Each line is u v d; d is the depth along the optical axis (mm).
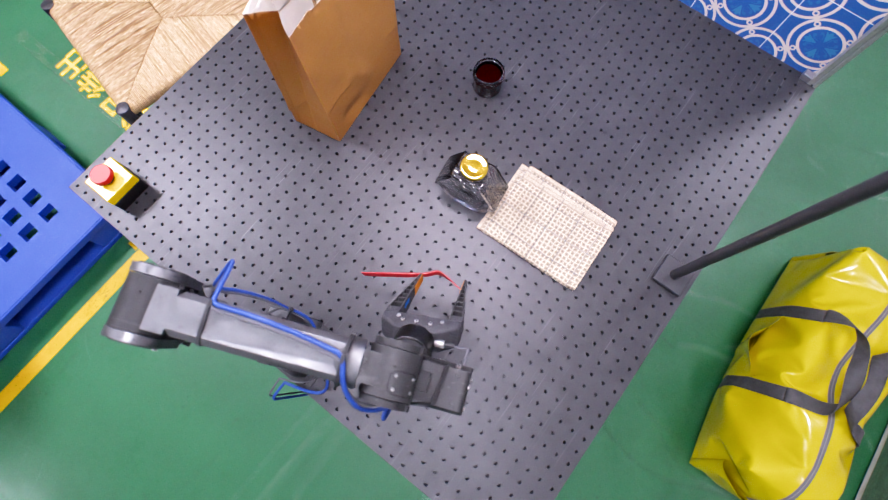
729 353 1571
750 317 1602
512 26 1080
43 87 1841
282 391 1542
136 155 998
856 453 1488
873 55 1873
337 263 949
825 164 1749
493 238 943
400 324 667
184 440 1503
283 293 921
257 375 1556
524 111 1023
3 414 1523
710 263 784
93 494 1462
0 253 1531
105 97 1828
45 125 1797
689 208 965
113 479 1473
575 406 865
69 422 1517
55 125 1797
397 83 1042
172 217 962
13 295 1485
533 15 1094
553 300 916
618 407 1528
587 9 1092
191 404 1532
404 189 977
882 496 1369
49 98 1828
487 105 1027
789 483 1165
